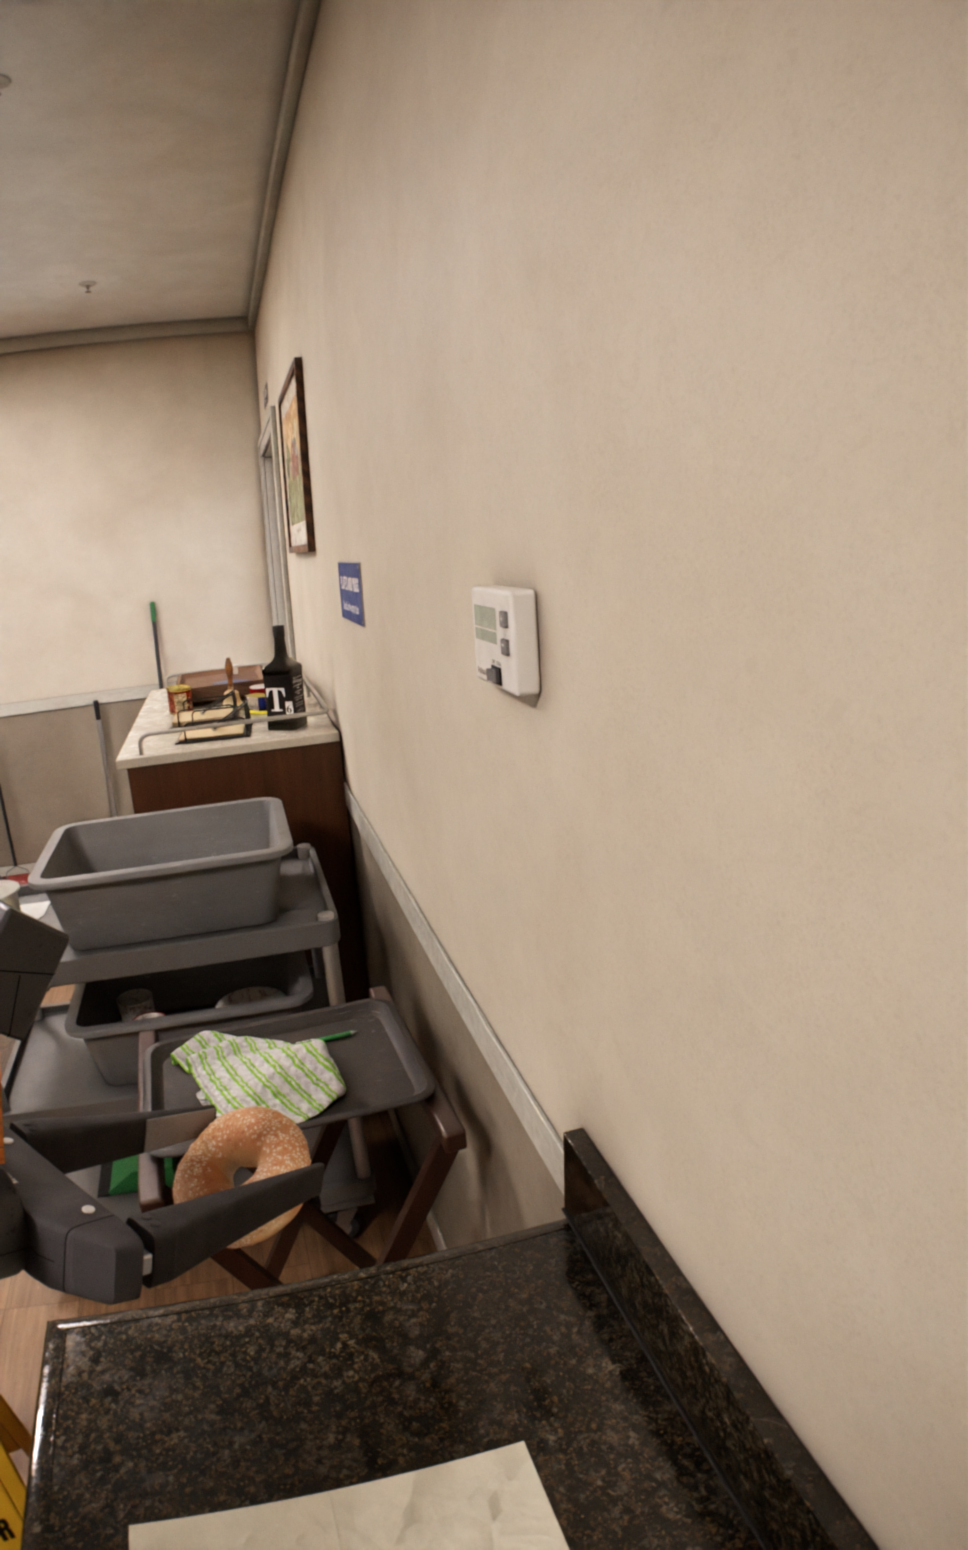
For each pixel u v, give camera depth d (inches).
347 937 91.61
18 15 50.64
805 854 16.06
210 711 97.55
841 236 12.13
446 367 34.67
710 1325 21.23
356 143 46.59
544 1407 22.76
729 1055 19.72
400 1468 20.86
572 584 25.34
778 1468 16.85
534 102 22.01
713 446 17.03
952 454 11.05
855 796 14.41
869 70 10.47
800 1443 17.19
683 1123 22.49
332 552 76.47
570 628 25.97
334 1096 45.29
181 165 84.75
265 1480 20.38
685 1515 18.75
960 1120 12.38
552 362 24.18
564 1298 27.04
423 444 40.07
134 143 77.32
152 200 93.28
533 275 24.42
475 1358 24.77
